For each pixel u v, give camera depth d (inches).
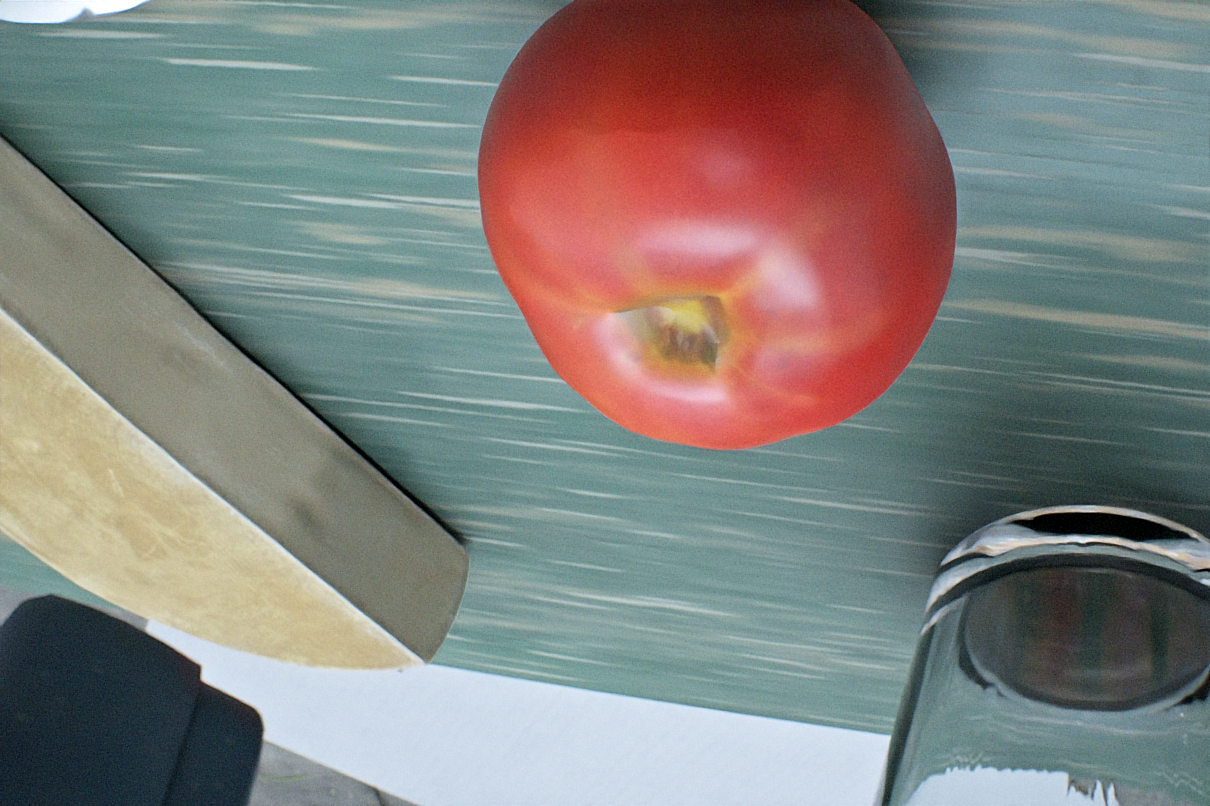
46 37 10.45
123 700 2.33
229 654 62.16
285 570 12.34
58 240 11.37
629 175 7.32
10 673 2.29
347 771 67.36
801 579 12.83
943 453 11.33
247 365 12.35
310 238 11.29
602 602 13.75
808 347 7.78
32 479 12.46
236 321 12.18
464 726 61.73
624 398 8.31
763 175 7.24
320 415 12.78
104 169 11.28
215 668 63.35
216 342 12.18
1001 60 8.83
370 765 66.36
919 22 8.79
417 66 9.91
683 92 7.27
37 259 11.20
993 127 9.18
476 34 9.61
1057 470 11.17
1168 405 10.44
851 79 7.46
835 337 7.75
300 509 12.37
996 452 11.19
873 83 7.56
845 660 13.52
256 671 62.61
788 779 58.78
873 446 11.46
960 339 10.48
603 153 7.37
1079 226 9.55
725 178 7.23
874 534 12.19
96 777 2.16
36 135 11.19
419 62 9.88
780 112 7.25
